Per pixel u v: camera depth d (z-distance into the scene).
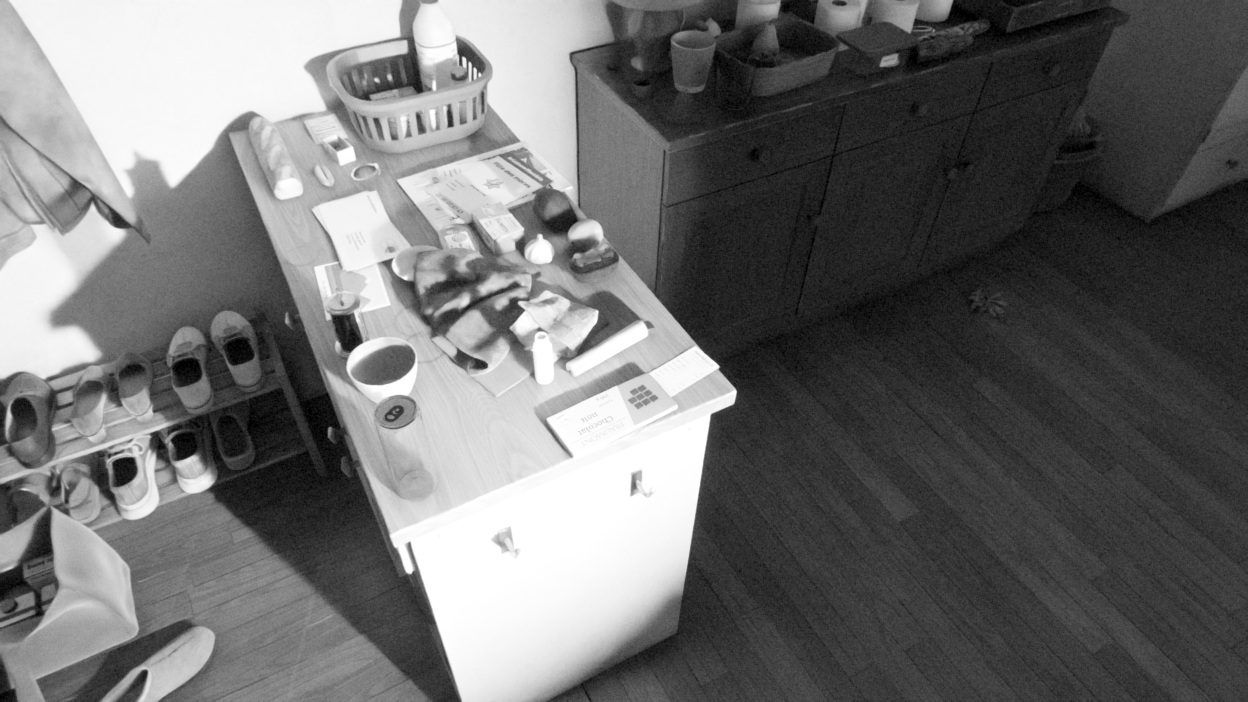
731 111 1.816
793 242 2.203
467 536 1.182
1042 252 2.885
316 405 2.313
